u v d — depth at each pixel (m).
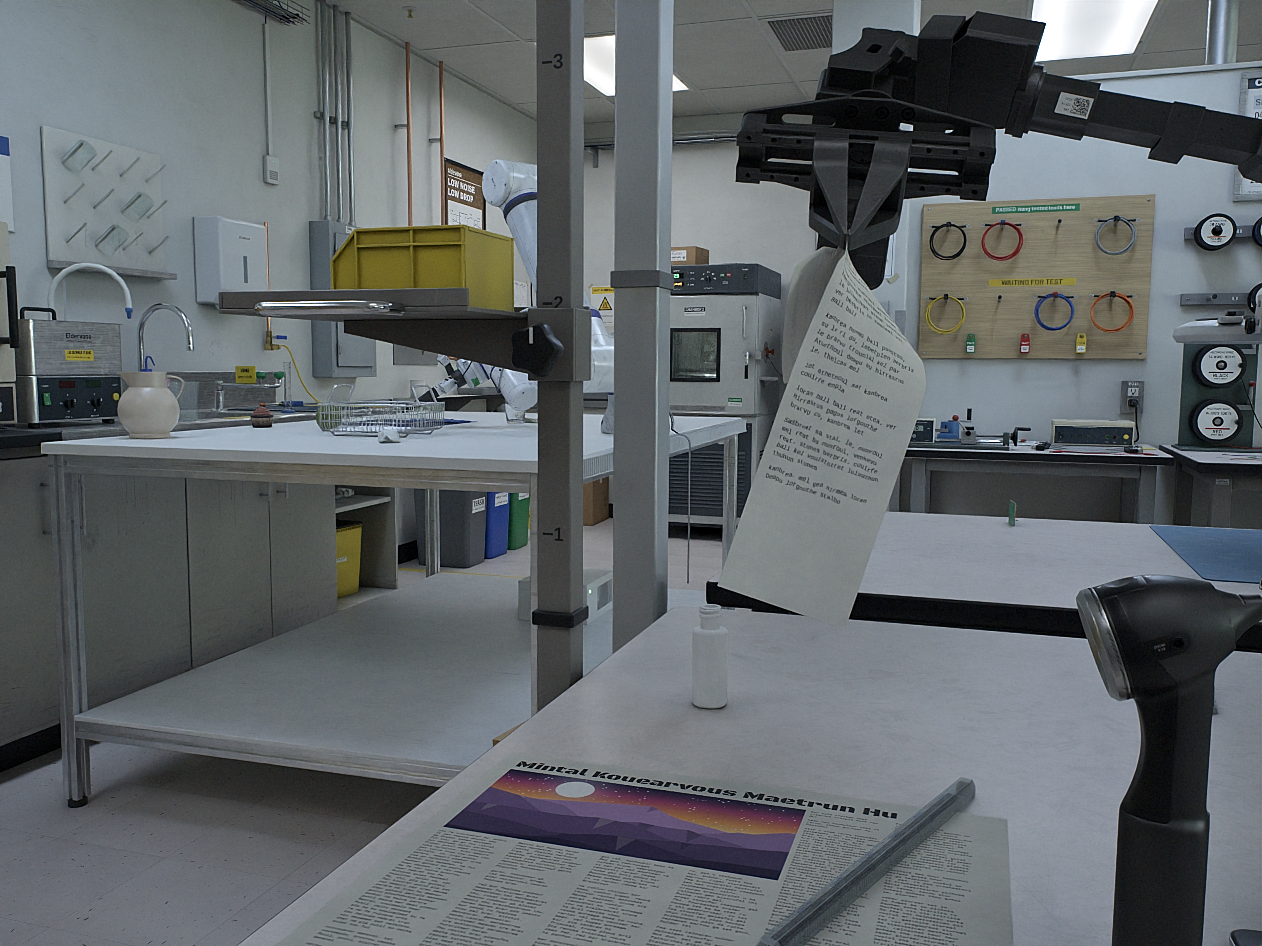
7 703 2.729
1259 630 1.162
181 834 2.456
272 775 2.807
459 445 2.512
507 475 2.170
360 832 2.469
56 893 2.185
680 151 7.156
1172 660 0.418
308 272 4.912
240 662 3.031
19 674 2.759
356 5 4.971
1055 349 3.903
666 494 1.305
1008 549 1.610
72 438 2.859
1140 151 3.773
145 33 3.928
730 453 3.911
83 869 2.287
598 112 7.033
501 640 3.286
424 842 0.613
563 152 0.891
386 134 5.499
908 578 1.384
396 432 2.587
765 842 0.616
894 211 0.627
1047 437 3.956
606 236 7.376
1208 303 3.730
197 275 4.201
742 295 6.269
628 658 0.999
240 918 2.088
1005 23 0.669
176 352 4.132
